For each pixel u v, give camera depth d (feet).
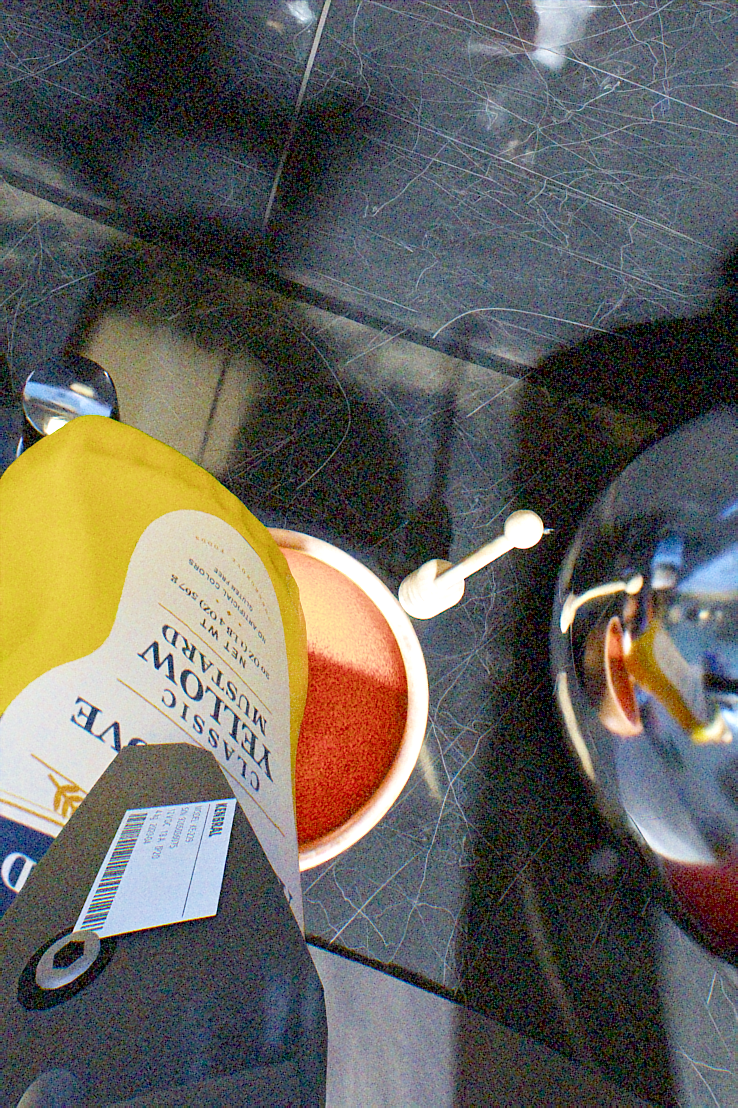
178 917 0.201
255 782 0.438
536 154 0.990
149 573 0.517
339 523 1.068
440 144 1.022
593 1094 0.697
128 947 0.193
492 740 0.896
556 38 0.872
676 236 1.018
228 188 1.193
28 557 0.492
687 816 0.595
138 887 0.217
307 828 0.682
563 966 0.748
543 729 0.916
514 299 1.190
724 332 1.120
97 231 1.302
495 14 0.873
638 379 1.249
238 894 0.210
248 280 1.311
